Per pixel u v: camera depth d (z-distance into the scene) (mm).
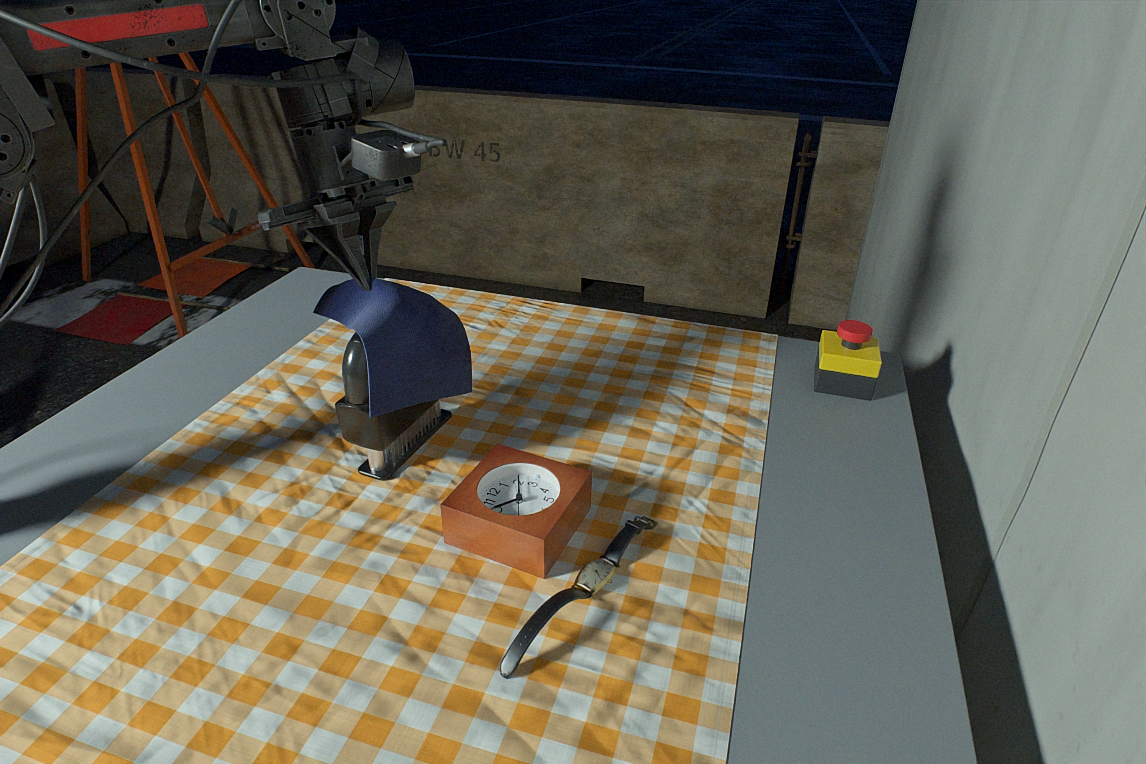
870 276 1799
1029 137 774
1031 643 565
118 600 573
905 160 1546
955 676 529
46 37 501
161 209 3899
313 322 1012
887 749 478
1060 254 637
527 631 532
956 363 911
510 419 811
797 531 663
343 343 958
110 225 3845
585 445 771
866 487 720
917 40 1632
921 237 1255
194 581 593
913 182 1417
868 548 645
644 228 3283
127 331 2933
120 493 686
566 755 471
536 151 3298
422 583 598
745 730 490
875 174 2920
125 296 3216
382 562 618
